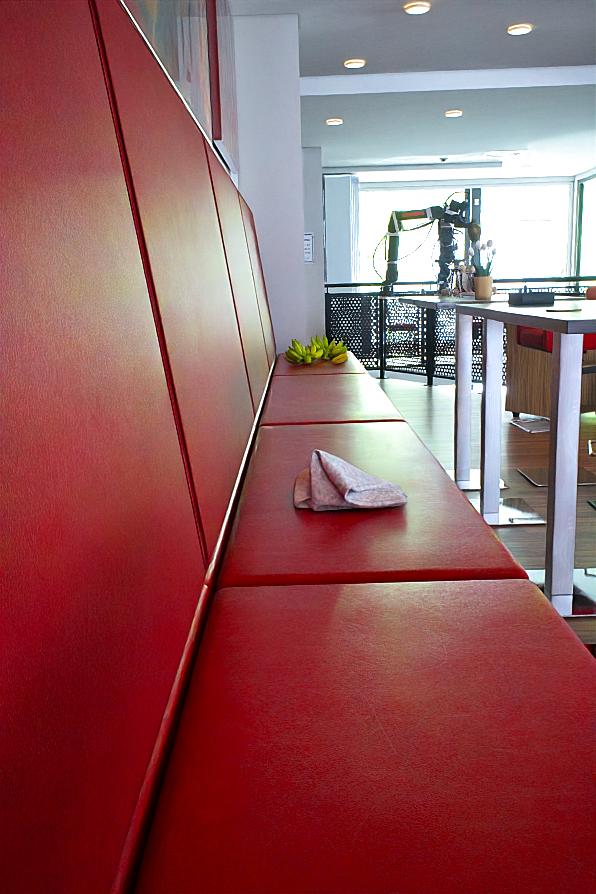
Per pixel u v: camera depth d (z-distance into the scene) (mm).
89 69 933
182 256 1429
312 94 6341
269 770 717
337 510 1544
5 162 578
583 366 6286
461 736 764
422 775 704
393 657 931
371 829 635
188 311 1391
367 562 1248
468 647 948
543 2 4773
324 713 812
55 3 818
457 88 6299
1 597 450
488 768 711
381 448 2086
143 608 762
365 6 4746
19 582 479
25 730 455
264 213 5076
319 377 3705
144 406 914
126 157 1085
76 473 621
